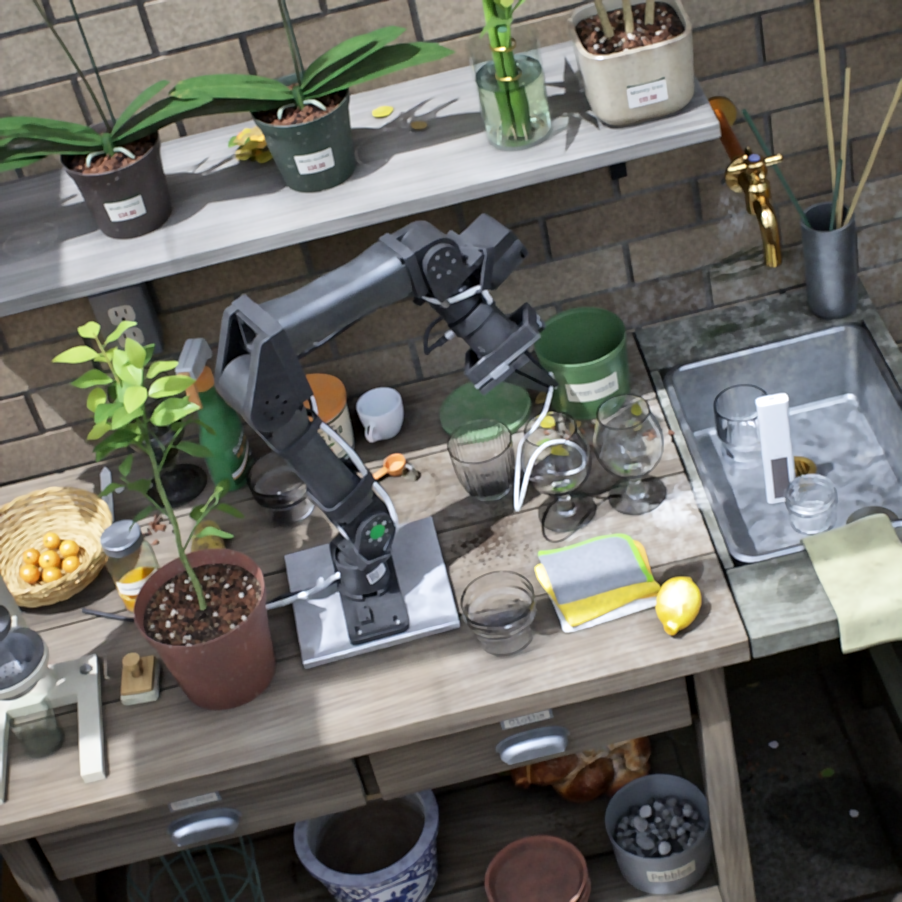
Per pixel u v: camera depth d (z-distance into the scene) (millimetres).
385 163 2294
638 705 2333
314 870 2710
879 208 2678
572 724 2337
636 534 2403
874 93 2554
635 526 2414
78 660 2402
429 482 2549
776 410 2453
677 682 2317
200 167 2368
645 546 2385
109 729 2326
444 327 2695
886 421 2557
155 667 2368
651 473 2480
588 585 2318
